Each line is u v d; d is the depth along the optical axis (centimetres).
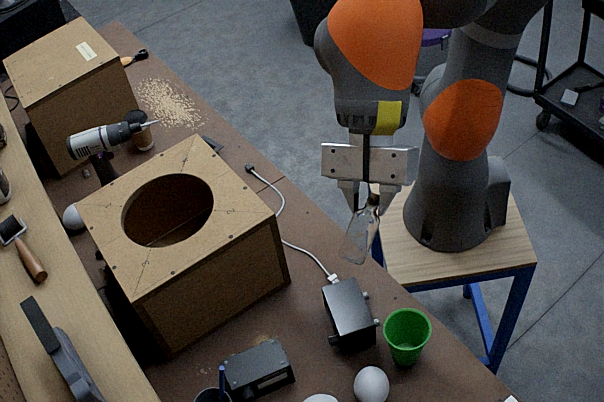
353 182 80.8
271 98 300.9
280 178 140.7
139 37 366.4
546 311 198.1
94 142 129.4
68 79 138.1
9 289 94.5
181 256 100.7
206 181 112.0
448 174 127.3
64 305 90.7
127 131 130.5
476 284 195.5
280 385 105.4
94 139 129.1
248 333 113.9
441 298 209.6
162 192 124.1
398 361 102.6
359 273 119.6
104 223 108.6
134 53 190.0
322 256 123.8
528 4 89.5
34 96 135.9
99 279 127.9
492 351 171.7
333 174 80.4
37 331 73.9
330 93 297.0
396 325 102.7
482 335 184.2
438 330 108.1
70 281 93.9
